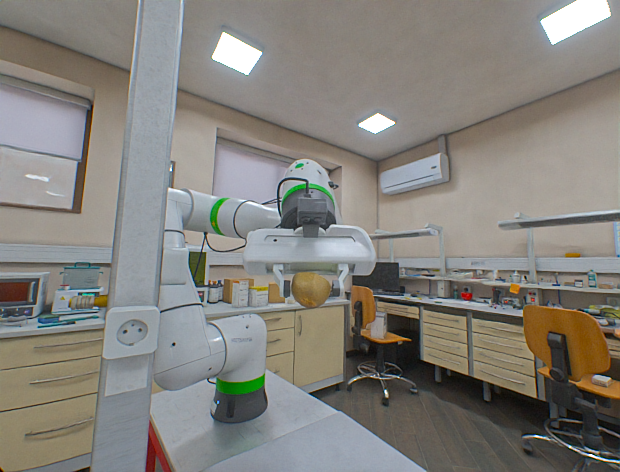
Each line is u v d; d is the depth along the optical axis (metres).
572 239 2.139
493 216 2.615
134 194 0.440
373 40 1.791
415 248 3.293
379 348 2.387
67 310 1.594
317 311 2.294
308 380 2.185
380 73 2.101
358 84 2.237
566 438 1.723
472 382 2.623
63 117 2.038
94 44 1.868
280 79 2.192
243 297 2.008
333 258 0.388
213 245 2.422
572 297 2.111
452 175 2.985
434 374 2.801
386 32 1.727
